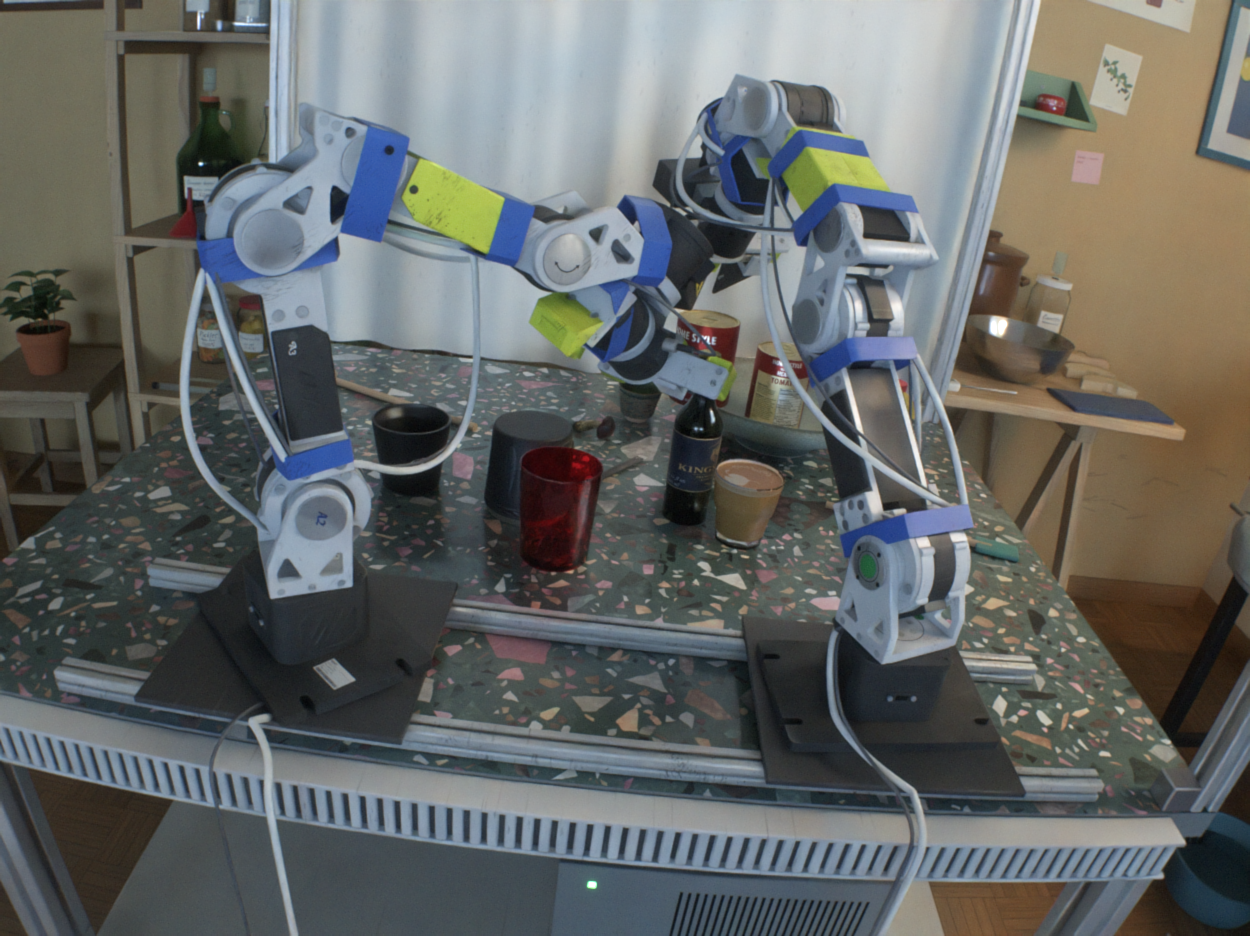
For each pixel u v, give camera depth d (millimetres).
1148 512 2301
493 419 1172
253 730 548
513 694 675
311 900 1002
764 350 1169
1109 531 2329
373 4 1173
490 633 743
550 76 1210
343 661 629
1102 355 2098
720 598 841
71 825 1269
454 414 1171
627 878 940
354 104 1231
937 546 601
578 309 628
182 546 793
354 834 1109
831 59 1199
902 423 659
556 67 1206
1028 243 1977
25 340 1775
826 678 687
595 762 608
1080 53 1776
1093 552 2360
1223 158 1846
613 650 745
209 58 1796
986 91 1212
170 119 1855
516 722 647
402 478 932
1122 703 751
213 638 641
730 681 725
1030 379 1621
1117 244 1970
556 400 1266
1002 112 1175
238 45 1786
